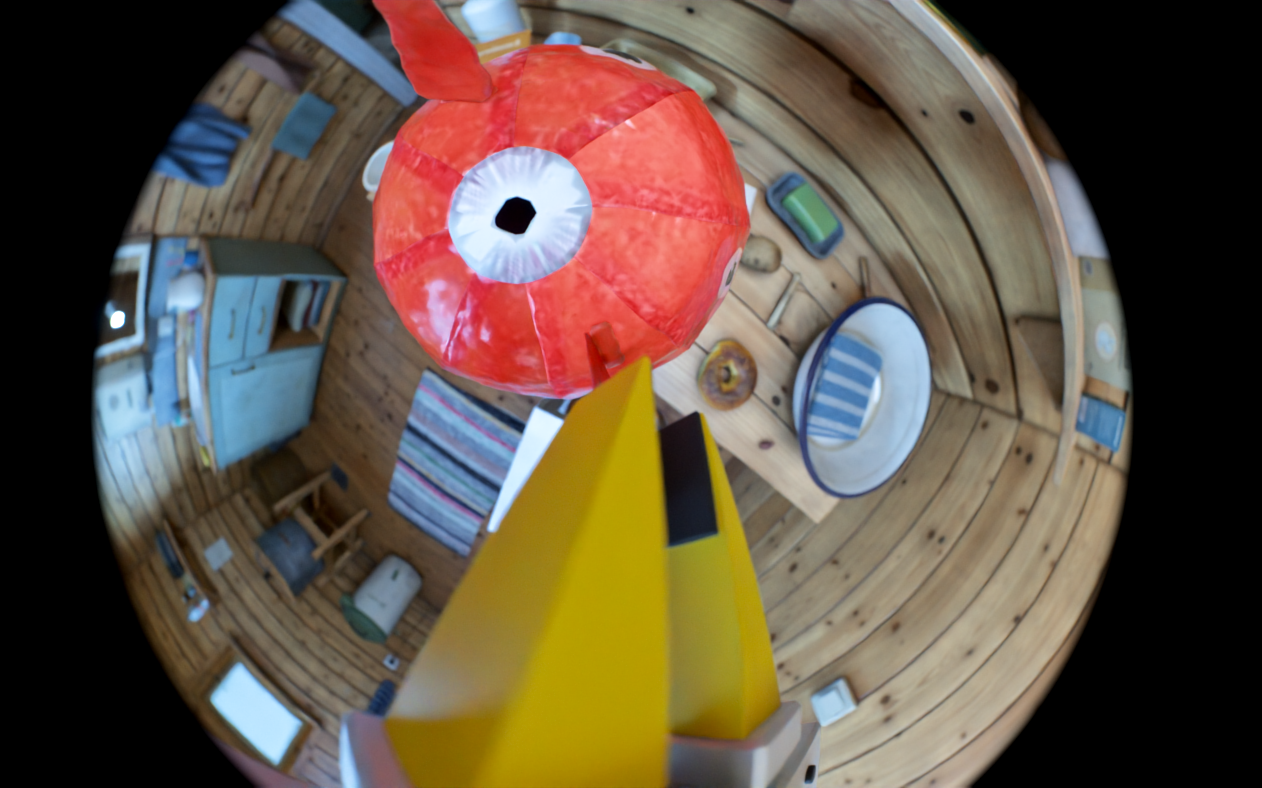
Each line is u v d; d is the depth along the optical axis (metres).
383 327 1.137
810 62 0.126
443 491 1.356
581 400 0.069
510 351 0.104
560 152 0.064
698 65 0.237
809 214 0.323
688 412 0.459
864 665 0.280
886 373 0.403
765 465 0.480
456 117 0.053
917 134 0.106
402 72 0.660
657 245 0.087
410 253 0.077
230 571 0.542
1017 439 0.191
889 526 0.444
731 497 0.061
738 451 0.474
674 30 0.177
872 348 0.387
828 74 0.127
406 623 1.429
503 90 0.051
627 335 0.106
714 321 0.419
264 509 1.080
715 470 0.060
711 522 0.052
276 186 0.465
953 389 0.397
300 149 0.423
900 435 0.376
